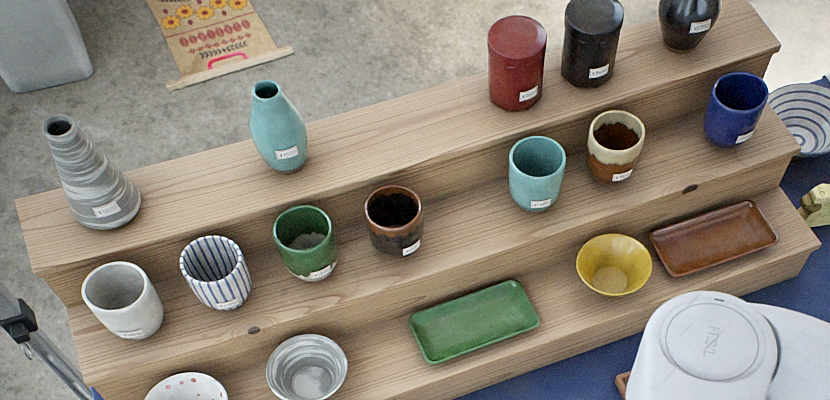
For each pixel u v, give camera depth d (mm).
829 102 1436
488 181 1208
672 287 1230
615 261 1227
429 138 1132
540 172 1186
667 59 1194
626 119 1164
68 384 1542
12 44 2328
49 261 1040
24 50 2353
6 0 2229
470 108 1156
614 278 1223
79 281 1079
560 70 1186
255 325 1101
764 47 1201
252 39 2559
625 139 1192
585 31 1091
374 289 1127
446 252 1154
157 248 1079
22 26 2297
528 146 1145
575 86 1167
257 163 1111
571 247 1227
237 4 2621
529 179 1106
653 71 1184
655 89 1175
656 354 614
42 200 1081
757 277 1289
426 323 1194
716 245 1255
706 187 1233
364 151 1122
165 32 2565
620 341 1288
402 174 1129
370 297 1130
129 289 1084
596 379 1259
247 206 1080
